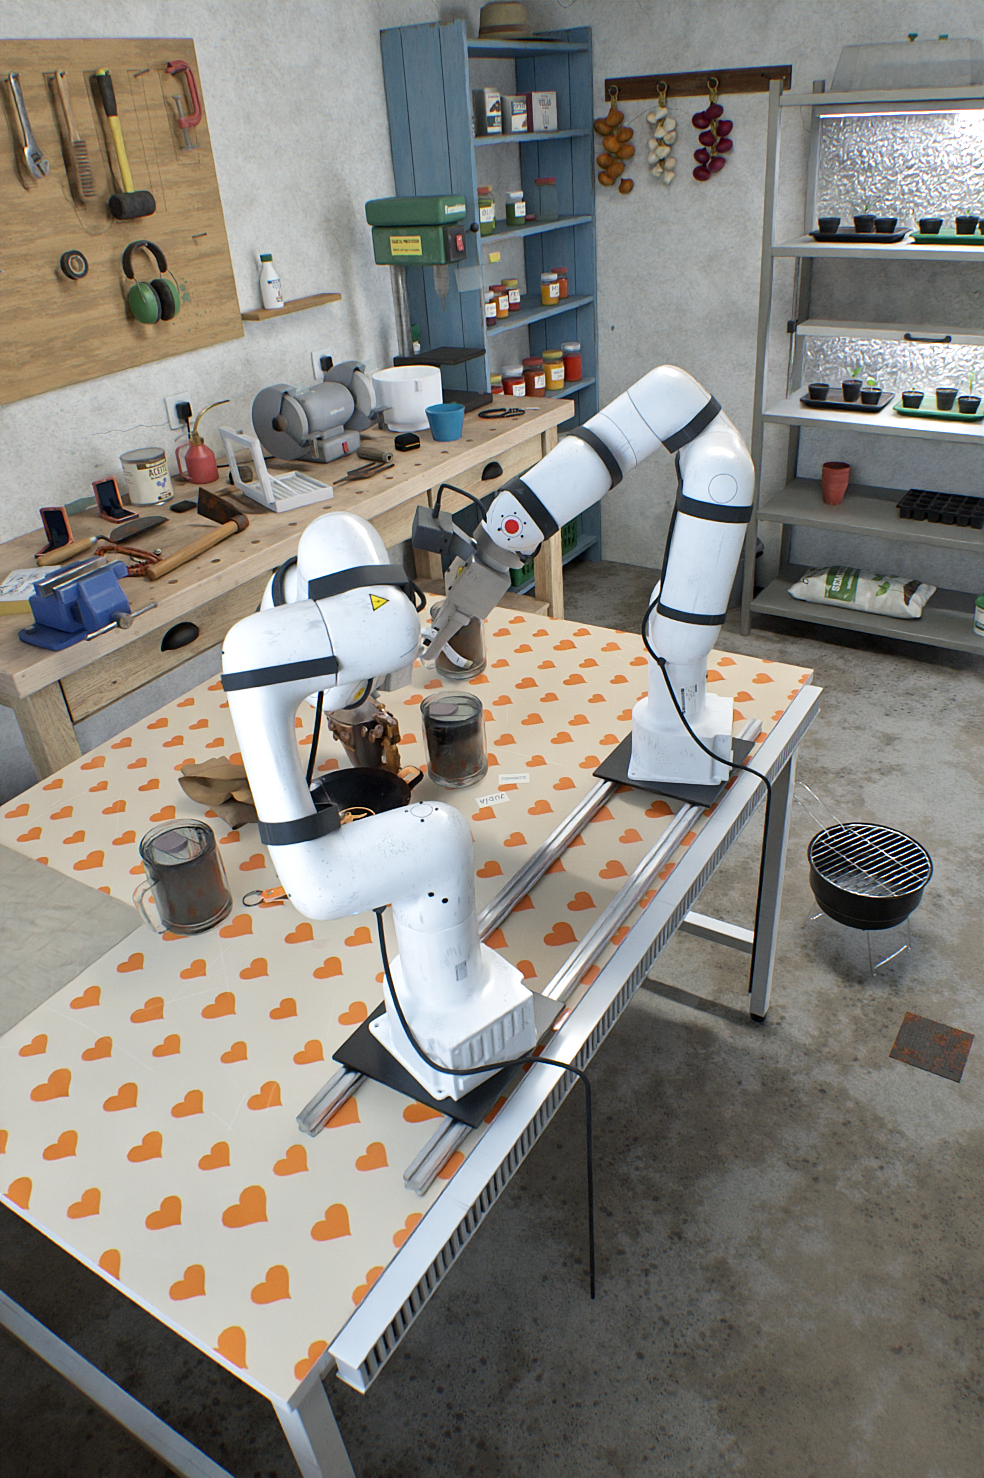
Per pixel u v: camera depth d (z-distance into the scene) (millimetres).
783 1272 1663
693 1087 2001
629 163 3498
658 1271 1681
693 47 3202
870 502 3422
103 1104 1030
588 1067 2062
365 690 1138
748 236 3402
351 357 3194
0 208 2130
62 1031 1120
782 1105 1948
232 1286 855
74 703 1927
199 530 2317
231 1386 1560
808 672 1707
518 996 988
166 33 2364
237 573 2127
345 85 2882
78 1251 890
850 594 3482
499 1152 958
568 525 4077
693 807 1369
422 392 2852
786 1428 1456
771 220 2936
